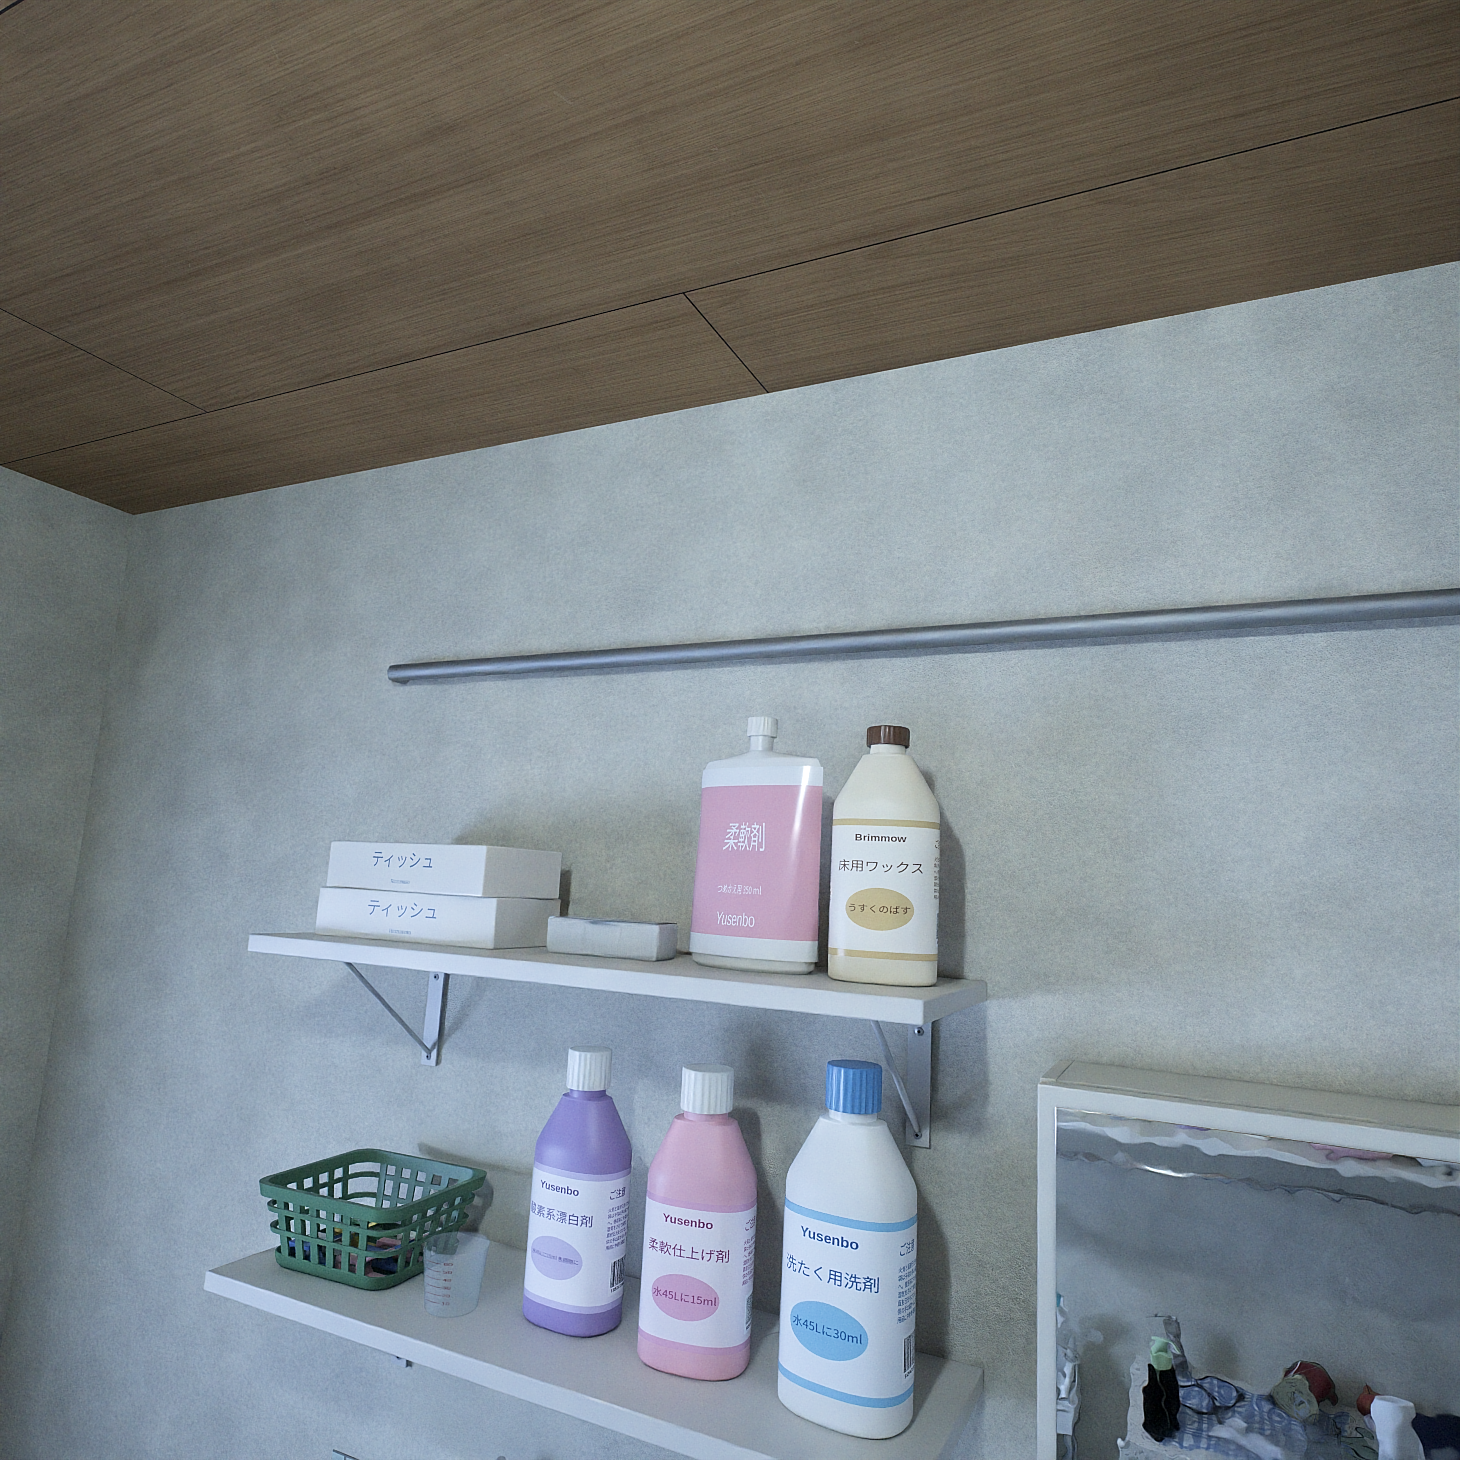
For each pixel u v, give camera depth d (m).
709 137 0.726
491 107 0.708
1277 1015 0.782
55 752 1.472
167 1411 1.228
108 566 1.550
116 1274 1.309
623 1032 1.037
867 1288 0.725
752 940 0.846
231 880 1.342
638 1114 1.013
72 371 1.127
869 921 0.796
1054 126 0.699
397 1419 1.078
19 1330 1.375
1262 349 0.873
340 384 1.125
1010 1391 0.820
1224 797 0.826
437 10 0.631
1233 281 0.859
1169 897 0.831
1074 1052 0.843
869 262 0.859
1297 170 0.728
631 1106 1.018
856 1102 0.768
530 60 0.666
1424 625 0.784
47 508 1.471
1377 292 0.840
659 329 0.980
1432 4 0.591
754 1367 0.810
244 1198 1.232
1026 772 0.900
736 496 1.089
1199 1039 0.803
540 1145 0.895
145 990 1.380
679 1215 0.807
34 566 1.452
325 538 1.376
